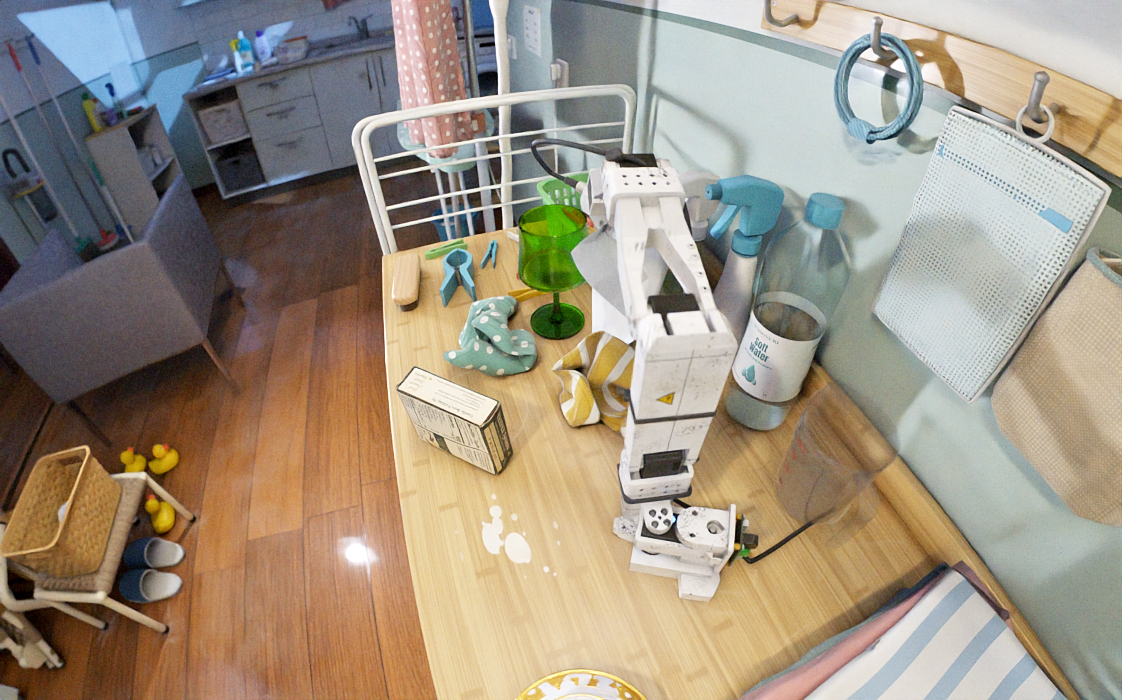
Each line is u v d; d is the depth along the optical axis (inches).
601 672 12.54
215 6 86.94
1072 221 7.93
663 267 21.47
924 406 15.74
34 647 26.99
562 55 43.24
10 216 47.57
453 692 12.48
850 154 16.21
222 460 52.88
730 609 14.73
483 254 30.32
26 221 51.47
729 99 22.15
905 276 14.32
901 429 17.07
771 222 18.62
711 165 25.54
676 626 14.34
